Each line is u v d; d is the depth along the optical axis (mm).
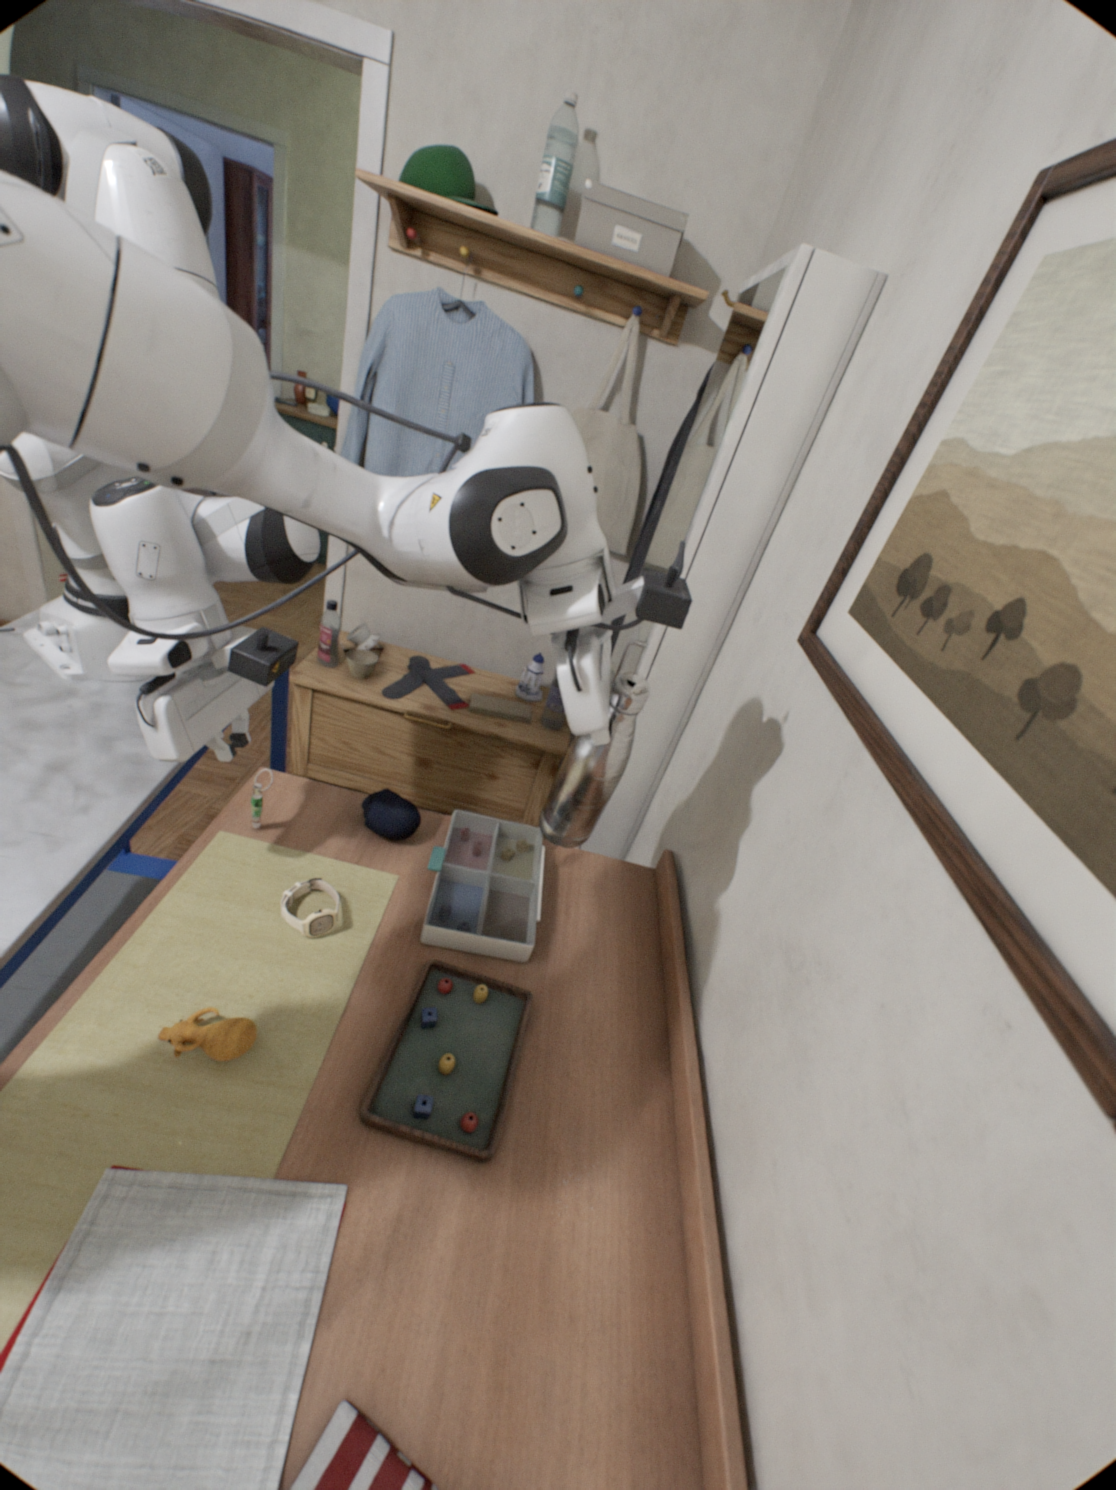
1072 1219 284
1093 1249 272
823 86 1455
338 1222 512
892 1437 343
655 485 1979
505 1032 689
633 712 634
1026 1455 272
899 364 687
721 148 1536
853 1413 373
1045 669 364
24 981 1111
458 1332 478
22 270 256
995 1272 312
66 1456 376
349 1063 621
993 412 476
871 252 862
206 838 800
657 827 1168
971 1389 308
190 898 722
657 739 1179
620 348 1730
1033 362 446
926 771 446
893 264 776
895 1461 337
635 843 1301
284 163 3061
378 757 2080
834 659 625
